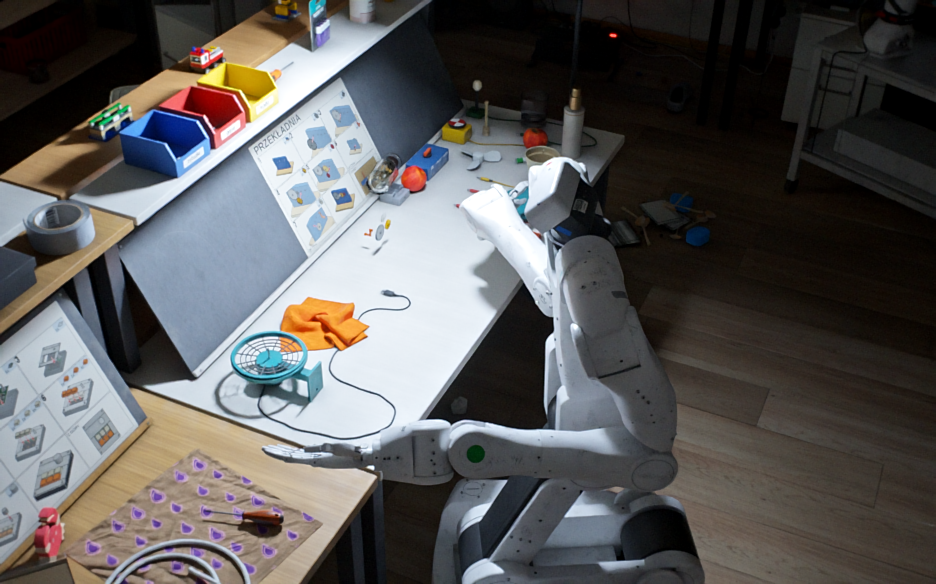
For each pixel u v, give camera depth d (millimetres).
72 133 2201
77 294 2040
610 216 4175
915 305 3756
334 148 2731
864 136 4076
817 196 4330
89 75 5105
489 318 2447
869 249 4032
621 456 1776
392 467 1744
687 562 2249
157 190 2025
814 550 2869
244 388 2244
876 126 4145
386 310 2464
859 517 2964
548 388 2117
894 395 3374
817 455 3158
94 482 2022
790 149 4639
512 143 3097
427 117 3082
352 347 2357
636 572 2250
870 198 4329
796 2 5125
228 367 2296
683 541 2298
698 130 4755
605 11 5587
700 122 4784
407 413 2194
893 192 3974
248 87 2327
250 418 2172
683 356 3511
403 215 2783
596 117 4831
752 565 2827
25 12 4205
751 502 3006
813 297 3782
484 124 3186
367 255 2637
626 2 5511
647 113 4873
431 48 3147
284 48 2545
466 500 2492
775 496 3025
